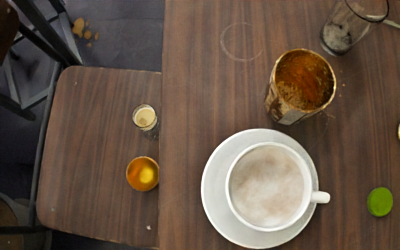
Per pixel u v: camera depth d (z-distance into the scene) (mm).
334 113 458
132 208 719
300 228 408
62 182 728
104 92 768
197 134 450
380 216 430
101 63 1265
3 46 566
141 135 750
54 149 742
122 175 733
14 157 1192
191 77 465
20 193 1166
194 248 423
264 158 421
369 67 472
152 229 711
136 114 650
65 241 1136
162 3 1316
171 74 466
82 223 711
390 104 461
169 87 462
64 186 726
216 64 469
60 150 741
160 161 444
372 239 424
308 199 362
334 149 448
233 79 465
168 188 437
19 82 1250
